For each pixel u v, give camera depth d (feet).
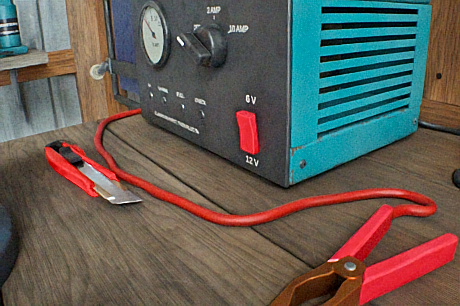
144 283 0.617
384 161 1.071
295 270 0.643
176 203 0.850
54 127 4.478
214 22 0.925
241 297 0.585
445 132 1.294
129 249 0.708
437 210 0.806
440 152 1.124
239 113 0.893
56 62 4.153
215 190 0.933
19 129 4.206
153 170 1.055
